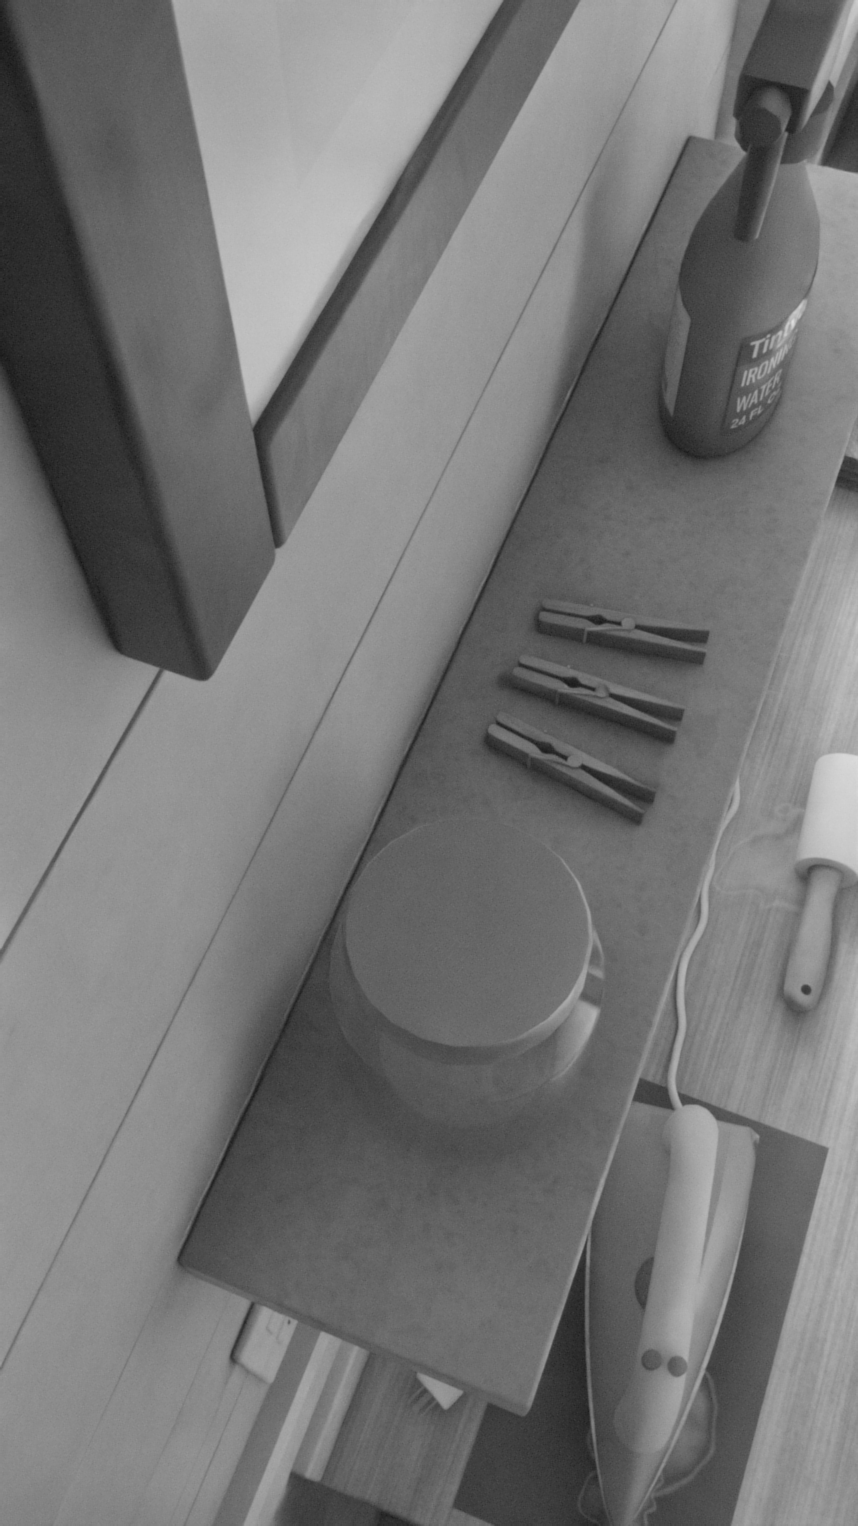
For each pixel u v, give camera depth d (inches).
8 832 10.62
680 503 25.29
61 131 6.82
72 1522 18.60
